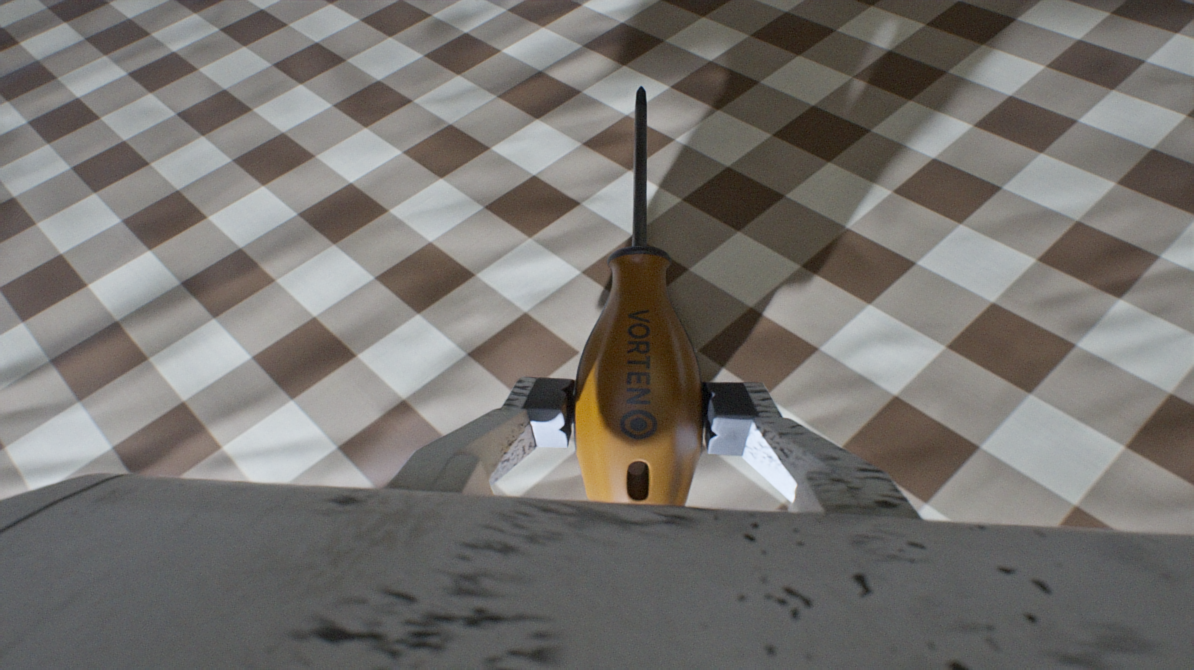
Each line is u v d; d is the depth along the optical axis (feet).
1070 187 0.424
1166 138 0.438
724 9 0.563
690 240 0.429
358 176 0.492
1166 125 0.445
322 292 0.435
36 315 0.447
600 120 0.501
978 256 0.401
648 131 0.489
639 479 0.315
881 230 0.419
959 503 0.324
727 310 0.397
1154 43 0.490
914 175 0.442
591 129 0.496
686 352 0.301
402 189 0.480
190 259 0.462
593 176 0.469
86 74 0.601
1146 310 0.371
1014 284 0.388
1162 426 0.335
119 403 0.402
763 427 0.253
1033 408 0.346
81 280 0.461
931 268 0.400
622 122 0.497
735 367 0.376
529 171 0.478
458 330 0.408
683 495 0.272
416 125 0.518
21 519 0.165
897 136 0.463
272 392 0.396
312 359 0.406
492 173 0.481
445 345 0.403
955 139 0.456
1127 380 0.350
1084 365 0.357
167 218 0.487
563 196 0.461
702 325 0.393
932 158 0.448
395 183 0.485
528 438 0.289
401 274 0.437
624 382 0.275
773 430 0.244
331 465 0.366
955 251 0.405
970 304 0.384
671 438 0.264
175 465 0.375
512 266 0.431
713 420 0.270
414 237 0.454
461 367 0.393
